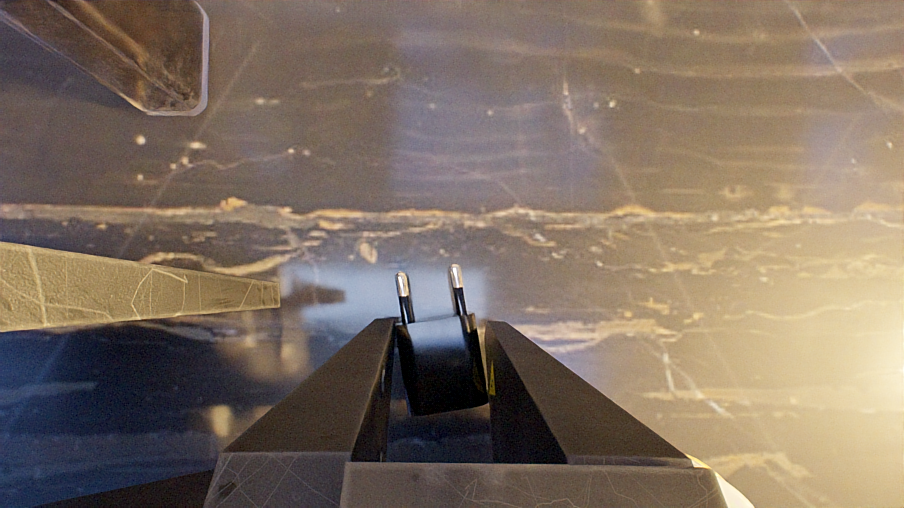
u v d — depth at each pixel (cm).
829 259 18.5
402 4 18.7
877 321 18.4
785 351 18.2
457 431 17.7
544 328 18.0
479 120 18.5
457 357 15.2
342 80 18.5
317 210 18.1
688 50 18.9
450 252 18.1
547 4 18.9
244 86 18.4
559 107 18.6
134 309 9.4
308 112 18.4
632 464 7.2
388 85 18.5
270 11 18.6
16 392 17.4
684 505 6.4
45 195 17.9
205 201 18.1
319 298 17.9
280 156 18.2
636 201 18.4
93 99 18.2
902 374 18.2
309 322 17.9
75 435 17.4
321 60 18.5
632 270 18.3
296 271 18.0
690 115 18.7
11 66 18.2
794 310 18.3
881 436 18.1
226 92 18.4
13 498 17.2
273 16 18.6
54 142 18.1
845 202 18.6
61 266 8.4
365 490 6.3
